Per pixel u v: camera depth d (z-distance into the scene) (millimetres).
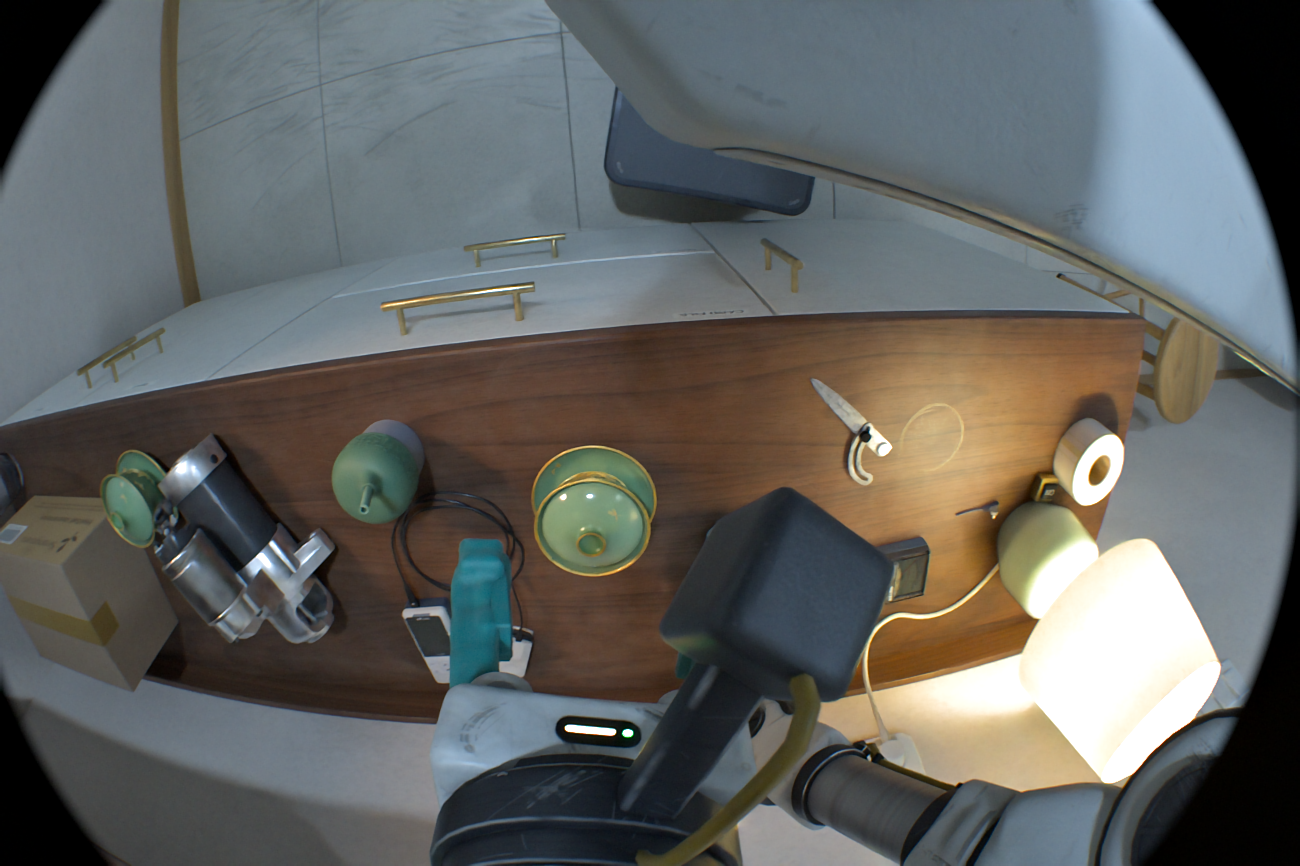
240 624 517
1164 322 1449
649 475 620
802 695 70
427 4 1126
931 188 91
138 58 928
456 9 1138
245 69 1144
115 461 609
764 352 568
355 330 696
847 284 690
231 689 731
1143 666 351
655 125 138
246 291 1268
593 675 741
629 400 587
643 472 596
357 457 517
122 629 583
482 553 200
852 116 84
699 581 88
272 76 1164
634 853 92
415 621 664
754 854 523
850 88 82
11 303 673
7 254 639
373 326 701
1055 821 150
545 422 595
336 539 652
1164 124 77
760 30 78
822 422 599
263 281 1397
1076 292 657
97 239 942
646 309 635
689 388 582
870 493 635
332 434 597
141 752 592
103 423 585
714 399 587
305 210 1327
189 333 908
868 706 688
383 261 1266
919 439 609
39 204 714
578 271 861
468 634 174
